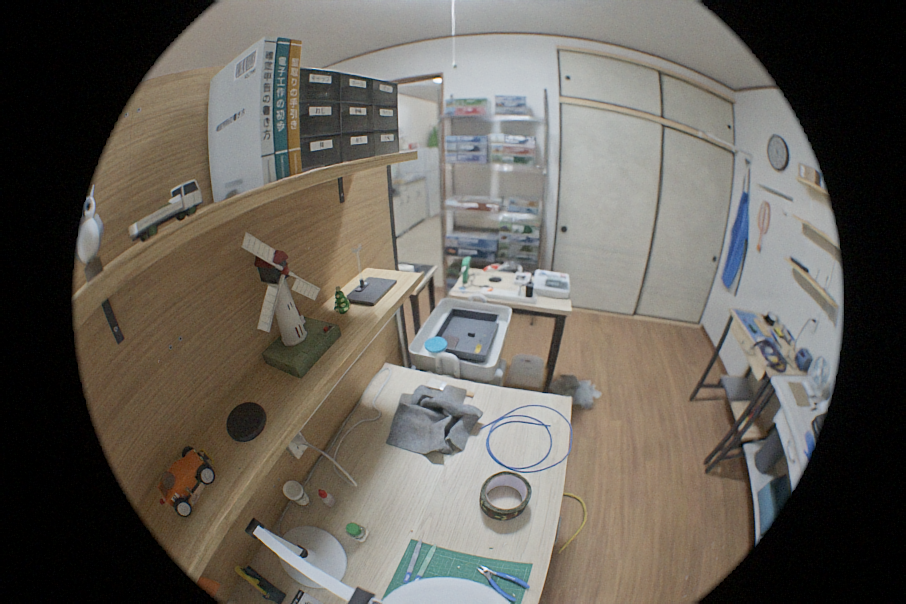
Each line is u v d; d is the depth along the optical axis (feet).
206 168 0.921
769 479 1.814
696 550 1.953
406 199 13.910
